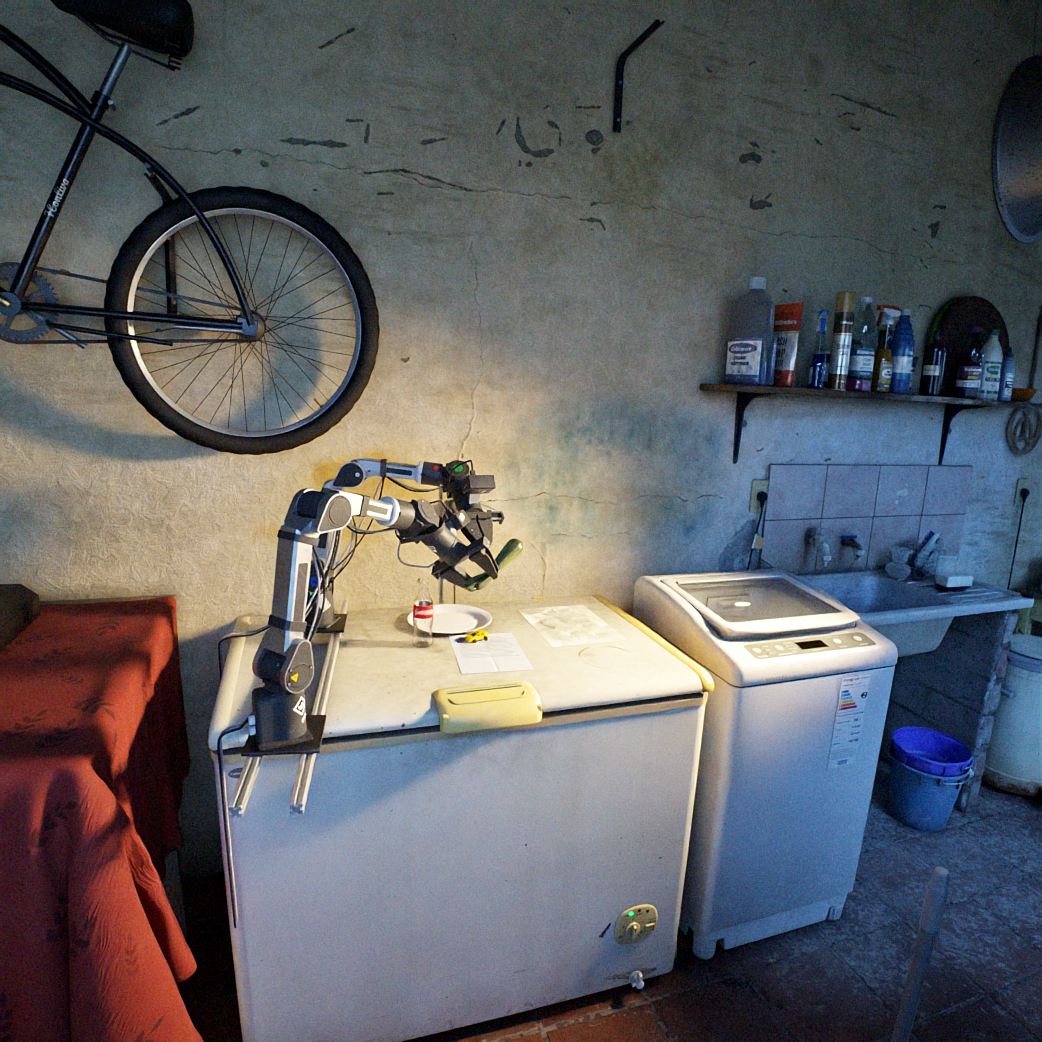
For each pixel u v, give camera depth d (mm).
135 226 1637
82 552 1751
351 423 1905
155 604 1733
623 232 2039
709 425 2271
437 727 1358
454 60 1788
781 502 2418
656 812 1576
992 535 2833
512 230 1934
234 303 1746
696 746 1573
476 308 1948
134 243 1486
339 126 1735
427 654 1603
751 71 2060
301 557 1110
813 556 2517
